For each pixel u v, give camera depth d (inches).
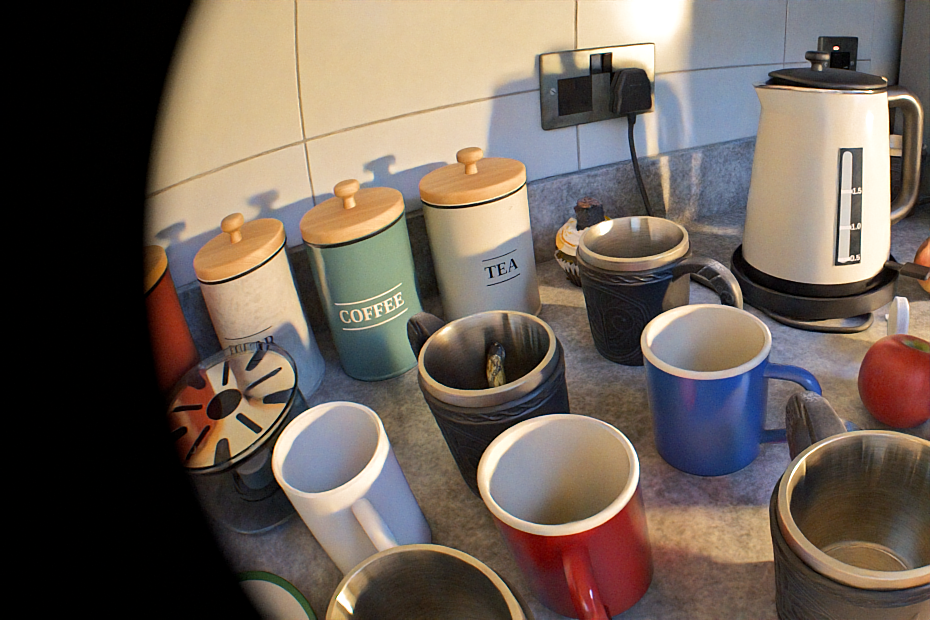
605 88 24.76
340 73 16.21
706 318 15.90
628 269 17.24
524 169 19.39
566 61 22.93
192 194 12.35
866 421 17.14
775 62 31.61
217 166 13.06
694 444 13.90
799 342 20.95
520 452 10.83
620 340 18.37
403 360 16.66
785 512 9.01
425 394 11.12
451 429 11.33
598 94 24.62
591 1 22.95
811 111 20.25
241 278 11.55
